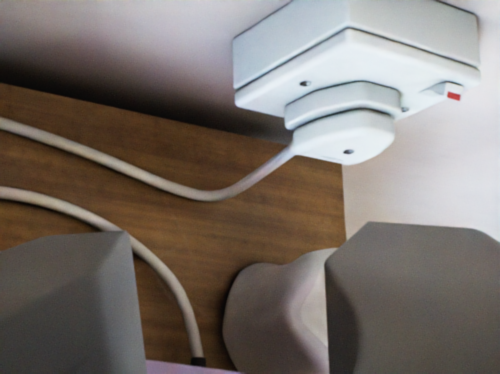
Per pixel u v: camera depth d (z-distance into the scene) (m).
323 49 0.439
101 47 0.507
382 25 0.441
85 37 0.495
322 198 0.613
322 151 0.482
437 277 0.102
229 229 0.564
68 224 0.504
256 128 0.628
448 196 0.791
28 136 0.498
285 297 0.498
